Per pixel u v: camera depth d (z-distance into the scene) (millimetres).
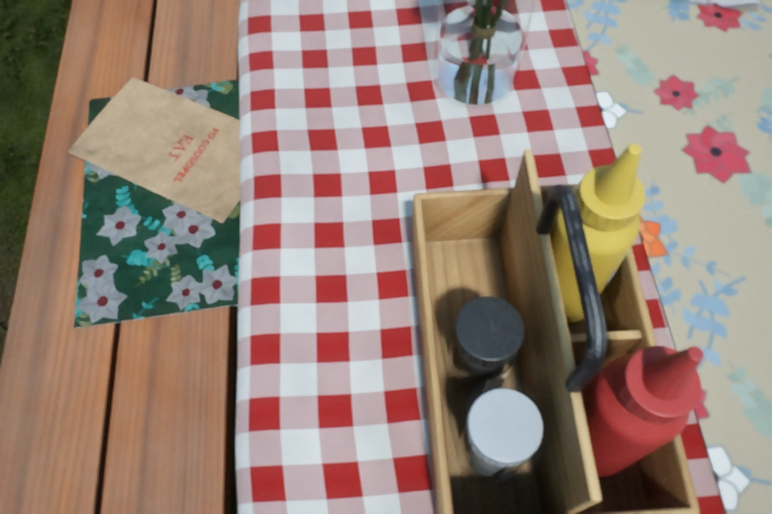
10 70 1665
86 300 866
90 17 1109
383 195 585
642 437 355
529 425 396
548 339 411
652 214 565
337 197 585
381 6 692
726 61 641
